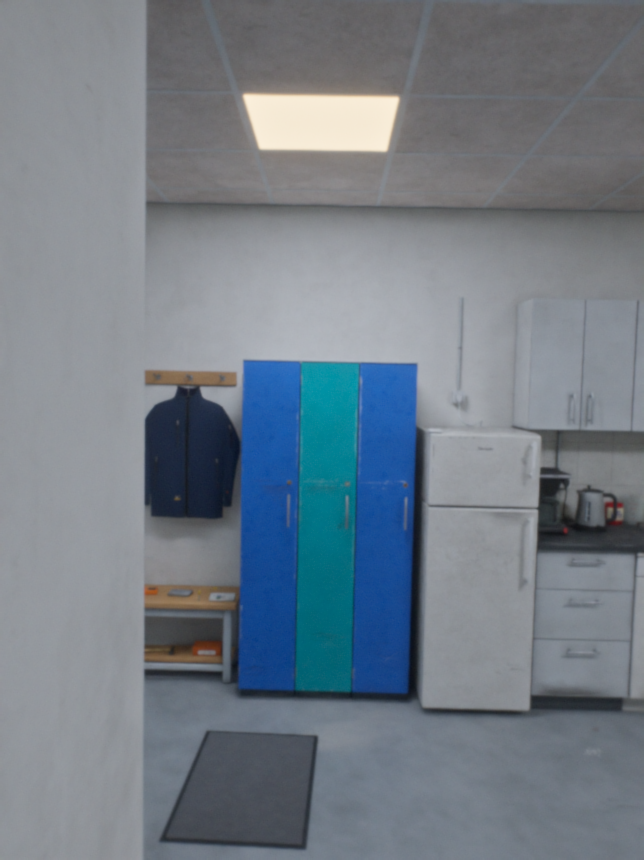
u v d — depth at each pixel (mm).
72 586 832
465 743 3203
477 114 2550
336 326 3968
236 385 3998
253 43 2053
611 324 3611
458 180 3369
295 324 3970
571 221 3910
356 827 2578
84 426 860
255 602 3552
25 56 676
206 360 3991
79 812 872
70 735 836
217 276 3958
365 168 3215
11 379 662
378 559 3528
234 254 3948
